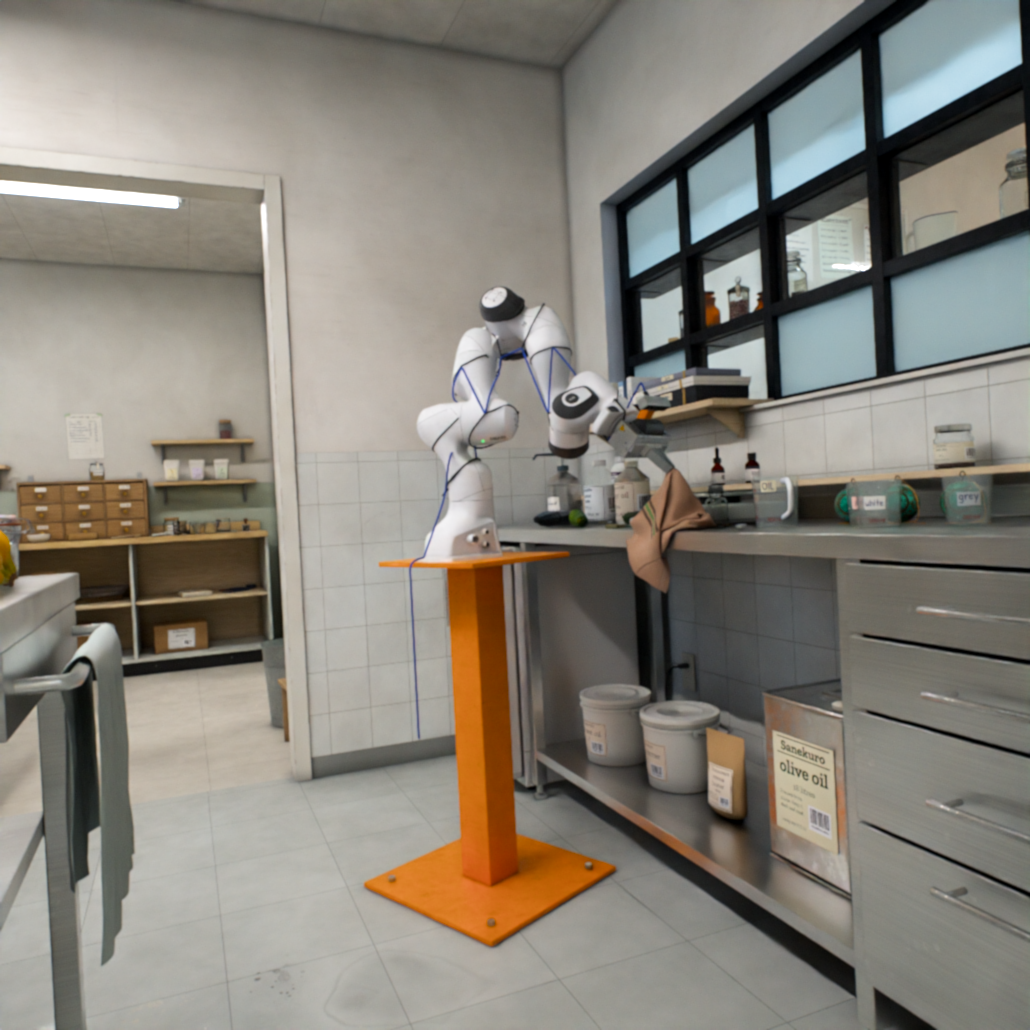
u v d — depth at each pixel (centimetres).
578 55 314.1
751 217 236.9
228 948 175.7
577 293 324.8
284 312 284.4
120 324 545.8
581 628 268.2
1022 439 157.0
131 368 548.1
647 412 182.0
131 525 524.9
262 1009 153.2
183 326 560.9
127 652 529.5
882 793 124.1
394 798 263.0
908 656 118.3
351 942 175.6
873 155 195.2
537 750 254.1
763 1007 146.1
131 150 267.5
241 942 177.9
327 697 289.3
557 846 219.6
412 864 210.0
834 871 154.9
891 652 121.1
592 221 310.5
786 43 210.5
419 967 164.6
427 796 263.3
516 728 258.9
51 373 529.9
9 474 520.2
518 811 246.3
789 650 220.7
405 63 303.5
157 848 232.2
